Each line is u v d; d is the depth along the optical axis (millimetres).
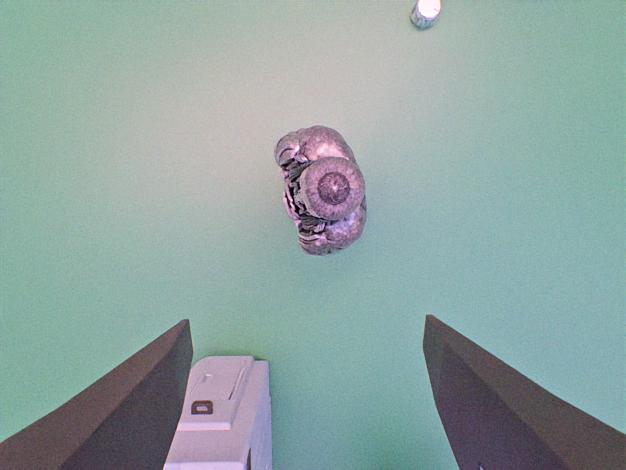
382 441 307
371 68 289
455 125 292
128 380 84
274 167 292
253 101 289
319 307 299
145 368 88
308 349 301
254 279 297
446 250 298
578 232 298
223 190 293
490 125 293
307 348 301
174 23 285
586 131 294
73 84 287
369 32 287
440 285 300
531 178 295
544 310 302
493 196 296
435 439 307
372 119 291
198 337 300
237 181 293
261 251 296
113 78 287
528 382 82
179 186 292
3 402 301
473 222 297
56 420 72
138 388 83
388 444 307
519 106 292
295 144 187
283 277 298
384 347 302
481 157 294
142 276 296
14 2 282
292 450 306
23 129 288
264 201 294
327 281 298
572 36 289
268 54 287
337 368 303
